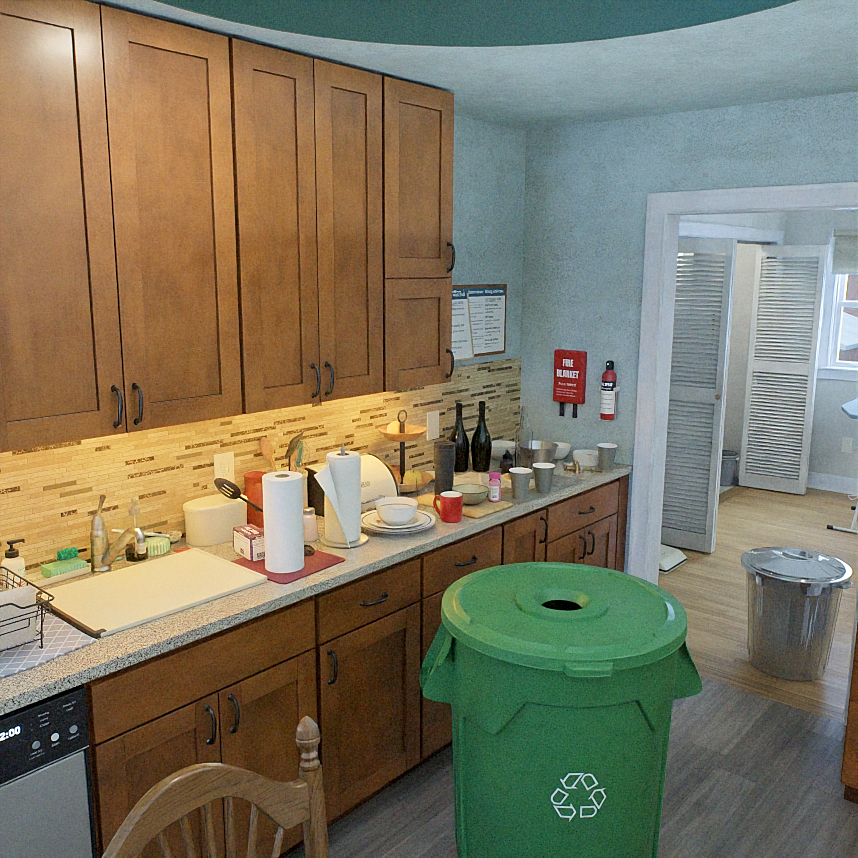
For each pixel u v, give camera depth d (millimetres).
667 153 3527
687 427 5306
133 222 2163
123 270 2158
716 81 2889
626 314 3752
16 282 1967
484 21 481
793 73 2763
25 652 1945
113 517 2574
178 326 2310
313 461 3178
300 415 3100
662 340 3677
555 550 3428
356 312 2821
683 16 446
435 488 3172
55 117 1987
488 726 2216
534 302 4060
